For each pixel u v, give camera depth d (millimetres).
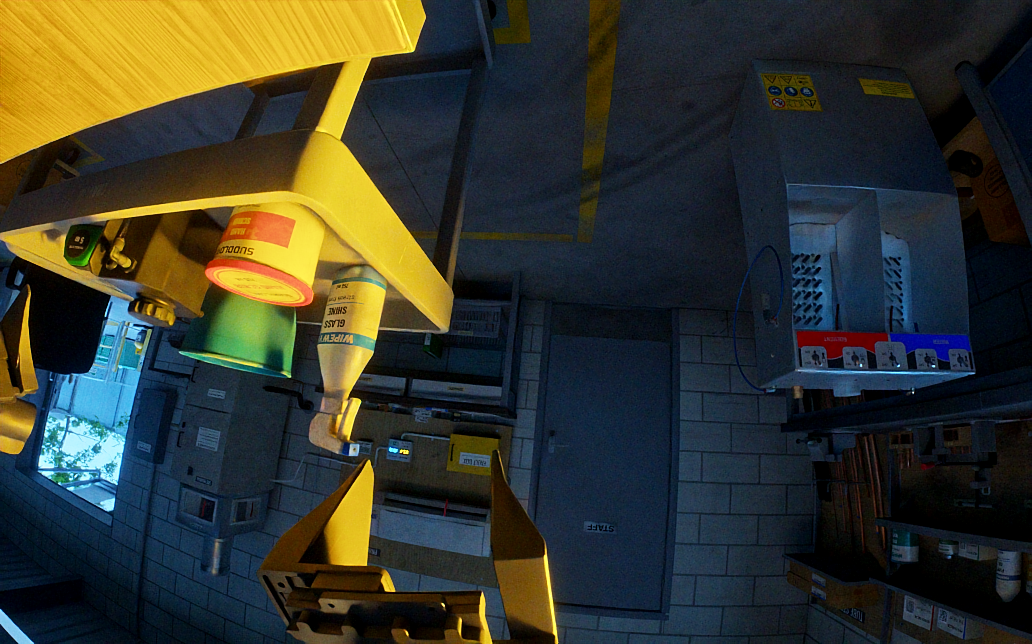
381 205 404
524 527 155
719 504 2309
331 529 172
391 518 2326
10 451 328
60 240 526
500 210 1812
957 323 675
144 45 190
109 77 211
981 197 818
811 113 808
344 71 332
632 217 1739
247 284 406
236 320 525
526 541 147
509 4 868
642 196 1579
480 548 2211
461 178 738
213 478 2163
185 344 511
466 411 2258
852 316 837
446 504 2318
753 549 2185
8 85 197
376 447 2681
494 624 2272
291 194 292
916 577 1239
